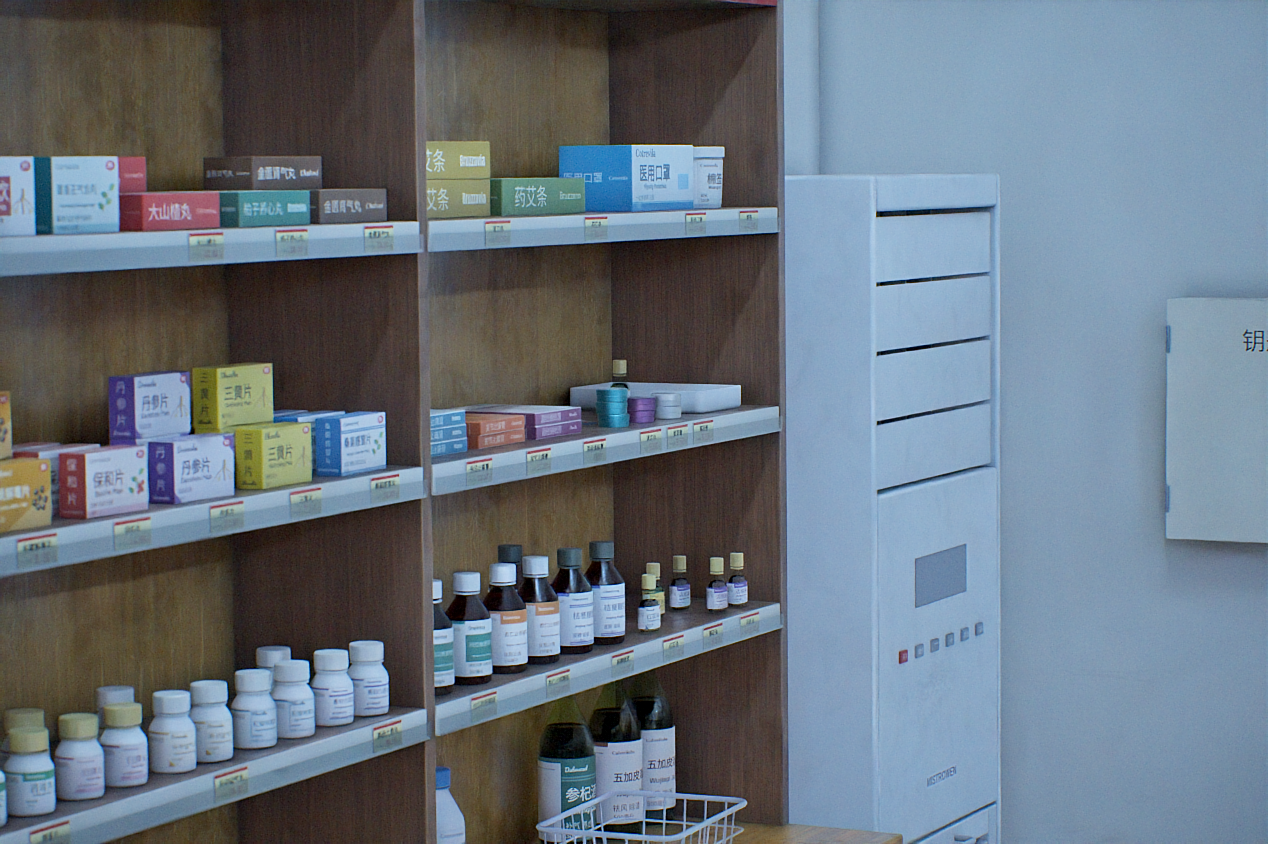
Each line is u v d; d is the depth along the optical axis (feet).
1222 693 16.066
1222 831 16.120
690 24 14.422
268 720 10.920
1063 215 16.260
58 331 11.075
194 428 11.056
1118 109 16.086
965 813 15.959
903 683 15.193
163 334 11.622
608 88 14.631
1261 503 15.652
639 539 14.736
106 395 11.329
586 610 12.955
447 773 12.856
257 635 12.021
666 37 14.481
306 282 11.803
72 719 10.049
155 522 10.183
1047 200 16.293
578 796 13.800
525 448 12.338
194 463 10.491
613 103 14.629
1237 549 15.975
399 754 11.772
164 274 11.618
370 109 11.622
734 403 14.205
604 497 14.705
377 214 11.447
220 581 11.986
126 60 11.379
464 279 13.525
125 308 11.414
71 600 11.181
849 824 14.999
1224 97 15.833
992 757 16.271
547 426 12.779
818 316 14.877
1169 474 15.854
